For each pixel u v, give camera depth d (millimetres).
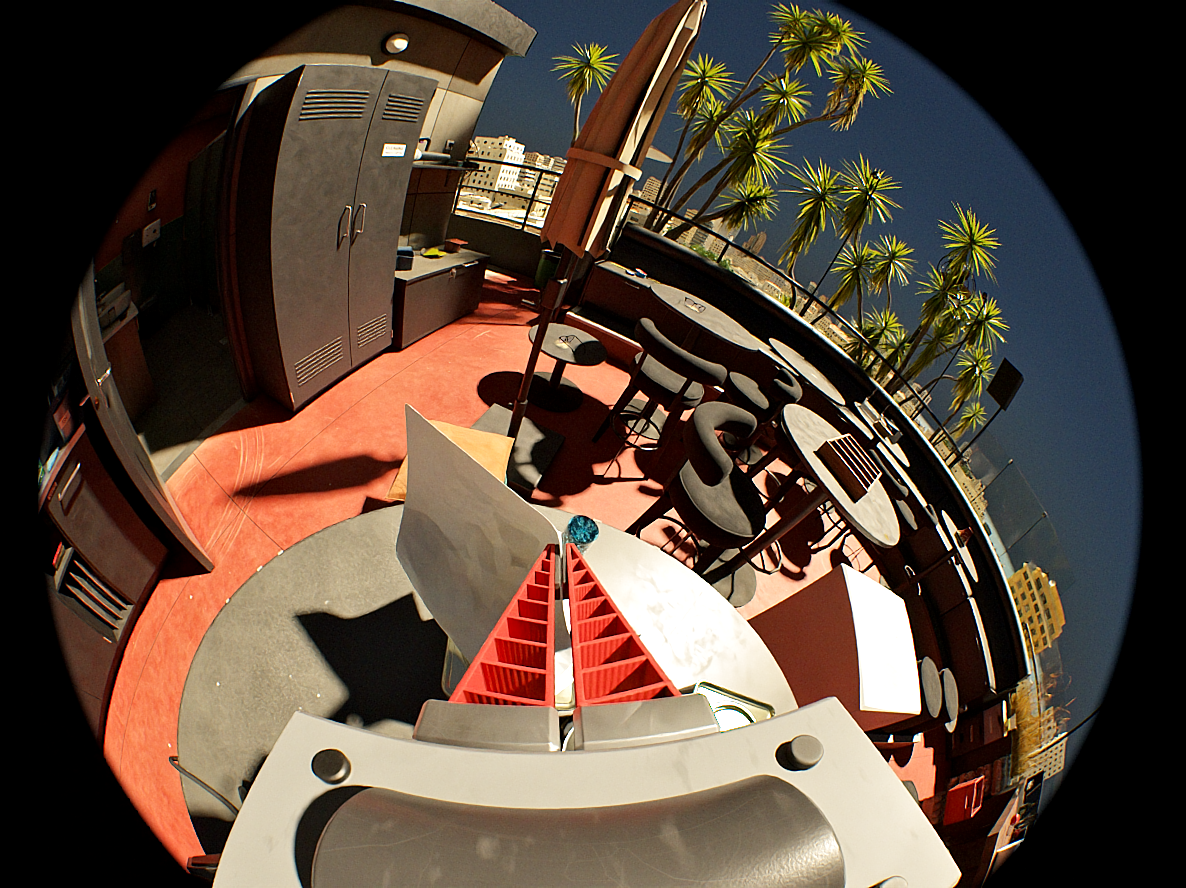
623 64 440
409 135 881
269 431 1328
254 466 1183
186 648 564
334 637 250
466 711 54
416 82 575
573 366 2707
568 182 808
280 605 238
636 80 472
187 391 1127
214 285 1300
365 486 1412
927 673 1080
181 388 1103
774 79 1273
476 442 1176
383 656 262
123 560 339
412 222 1872
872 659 691
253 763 127
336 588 279
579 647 78
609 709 57
